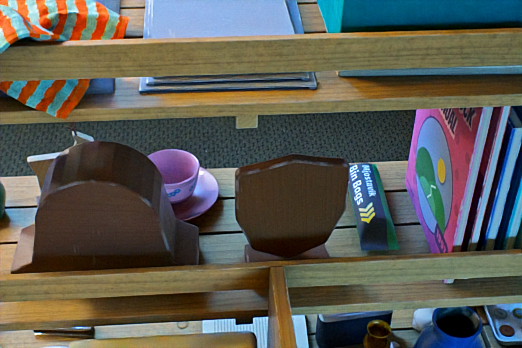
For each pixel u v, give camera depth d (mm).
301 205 1063
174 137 3106
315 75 925
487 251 1060
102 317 1062
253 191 1036
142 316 1065
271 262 1039
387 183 1286
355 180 1217
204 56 842
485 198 1037
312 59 855
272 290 1005
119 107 869
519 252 1060
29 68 833
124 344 1033
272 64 854
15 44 820
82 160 1016
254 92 896
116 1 1059
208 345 1033
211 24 958
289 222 1078
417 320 1445
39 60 828
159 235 1039
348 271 1050
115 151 1033
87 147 1037
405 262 1049
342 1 848
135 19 1022
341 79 920
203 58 843
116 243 1044
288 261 1040
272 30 949
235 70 855
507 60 876
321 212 1076
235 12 983
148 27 990
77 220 1019
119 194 996
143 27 1007
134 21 1018
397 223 1213
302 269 1041
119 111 871
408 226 1208
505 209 1090
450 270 1065
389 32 851
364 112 3256
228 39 835
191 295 1094
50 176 1030
